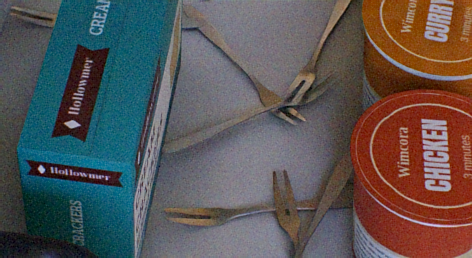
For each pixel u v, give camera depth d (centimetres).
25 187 68.0
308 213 79.2
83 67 69.4
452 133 70.3
